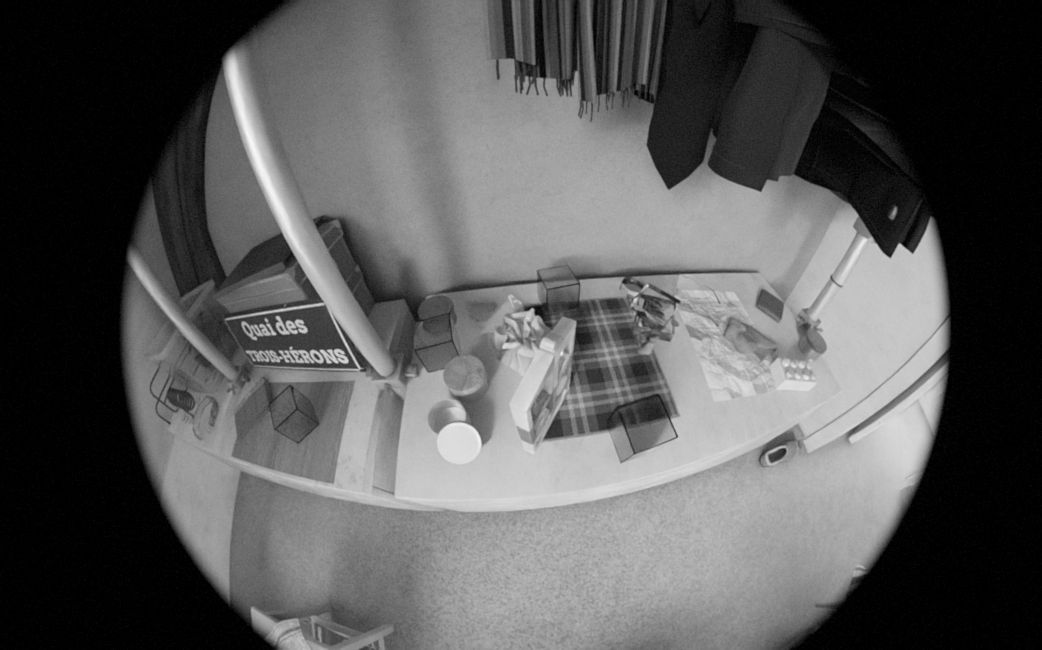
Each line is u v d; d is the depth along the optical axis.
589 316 0.604
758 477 0.747
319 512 0.701
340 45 0.218
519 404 0.274
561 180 0.534
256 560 0.443
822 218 0.583
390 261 0.635
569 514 0.772
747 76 0.084
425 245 0.618
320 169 0.407
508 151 0.473
